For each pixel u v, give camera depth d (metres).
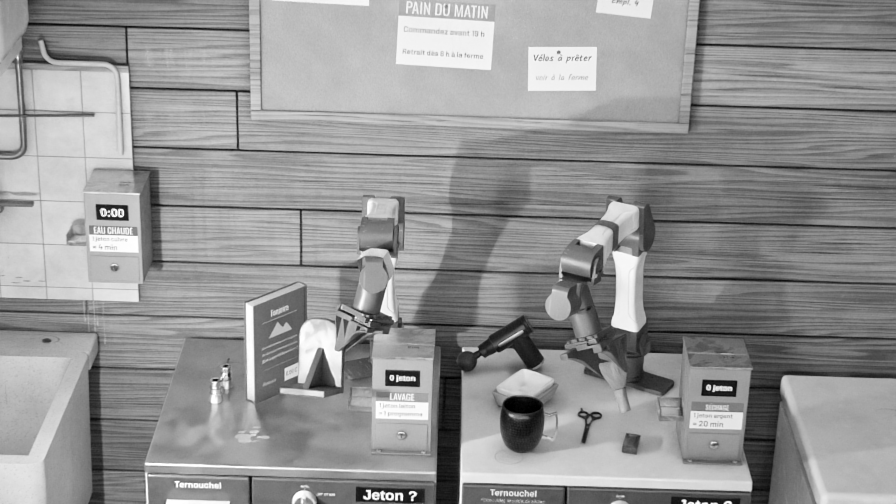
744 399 3.690
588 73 3.966
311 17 3.923
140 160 4.077
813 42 3.945
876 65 3.964
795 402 4.030
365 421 3.863
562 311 3.610
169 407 3.894
